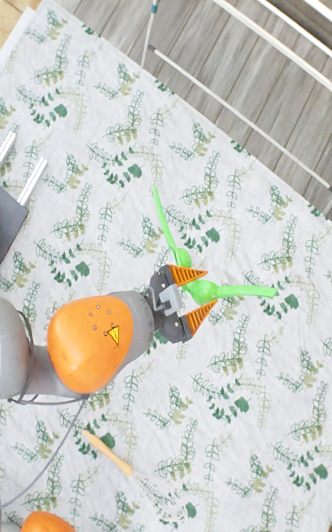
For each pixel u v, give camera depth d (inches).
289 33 101.69
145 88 64.71
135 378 61.17
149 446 60.40
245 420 60.72
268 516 59.62
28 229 62.90
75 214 63.09
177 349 61.52
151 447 60.39
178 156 63.83
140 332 42.65
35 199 63.27
